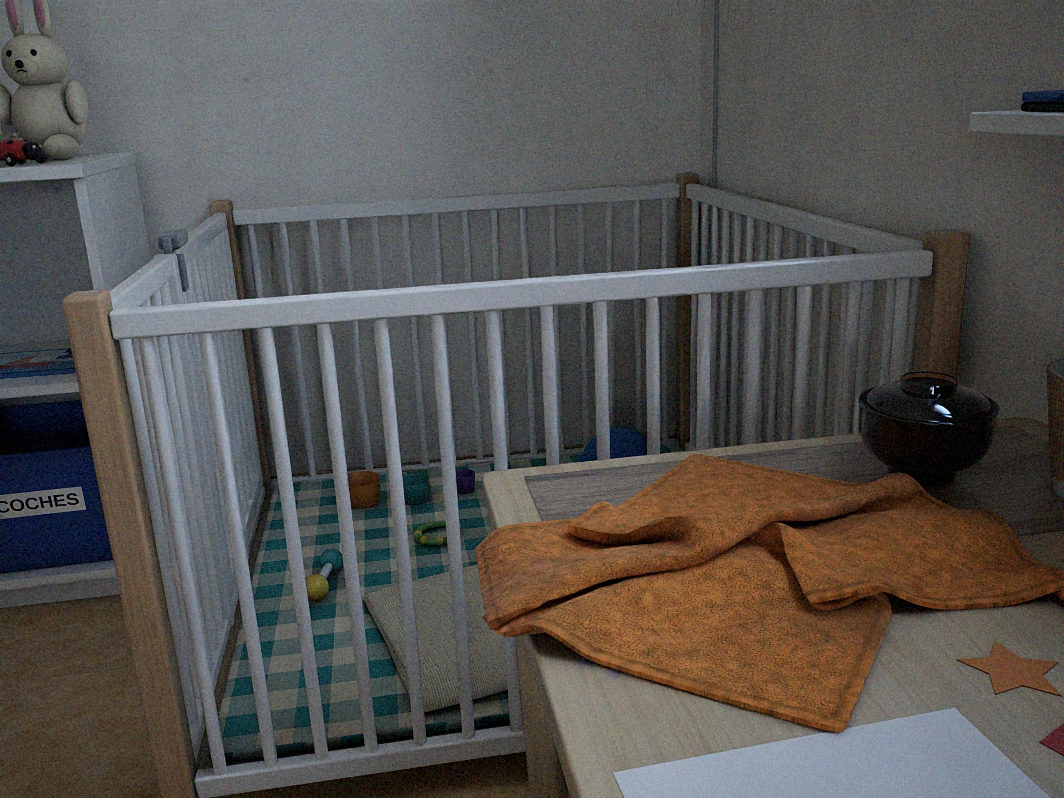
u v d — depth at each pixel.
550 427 1.101
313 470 2.073
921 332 1.155
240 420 1.831
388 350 1.044
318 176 1.938
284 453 1.058
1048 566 0.697
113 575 1.731
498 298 1.042
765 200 1.730
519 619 0.674
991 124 0.881
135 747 1.347
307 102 1.893
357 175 1.950
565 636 0.629
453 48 1.909
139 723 1.399
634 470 0.930
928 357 1.146
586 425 2.146
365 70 1.894
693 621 0.656
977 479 0.874
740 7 1.763
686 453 0.970
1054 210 0.995
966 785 0.500
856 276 1.104
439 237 1.972
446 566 1.646
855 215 1.410
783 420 1.623
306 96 1.890
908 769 0.514
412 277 1.985
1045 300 1.021
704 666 0.606
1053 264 1.003
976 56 1.098
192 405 1.409
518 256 2.055
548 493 0.885
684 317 2.095
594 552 0.725
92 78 1.818
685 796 0.501
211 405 1.029
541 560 0.751
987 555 0.726
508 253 2.049
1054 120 0.799
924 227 1.234
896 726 0.548
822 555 0.704
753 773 0.516
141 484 1.049
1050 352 1.020
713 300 1.925
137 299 1.140
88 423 1.000
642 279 1.062
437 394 1.069
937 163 1.193
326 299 1.012
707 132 1.995
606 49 1.958
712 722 0.559
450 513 1.112
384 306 1.024
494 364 1.067
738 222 1.757
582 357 2.099
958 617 0.656
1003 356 1.099
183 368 1.391
